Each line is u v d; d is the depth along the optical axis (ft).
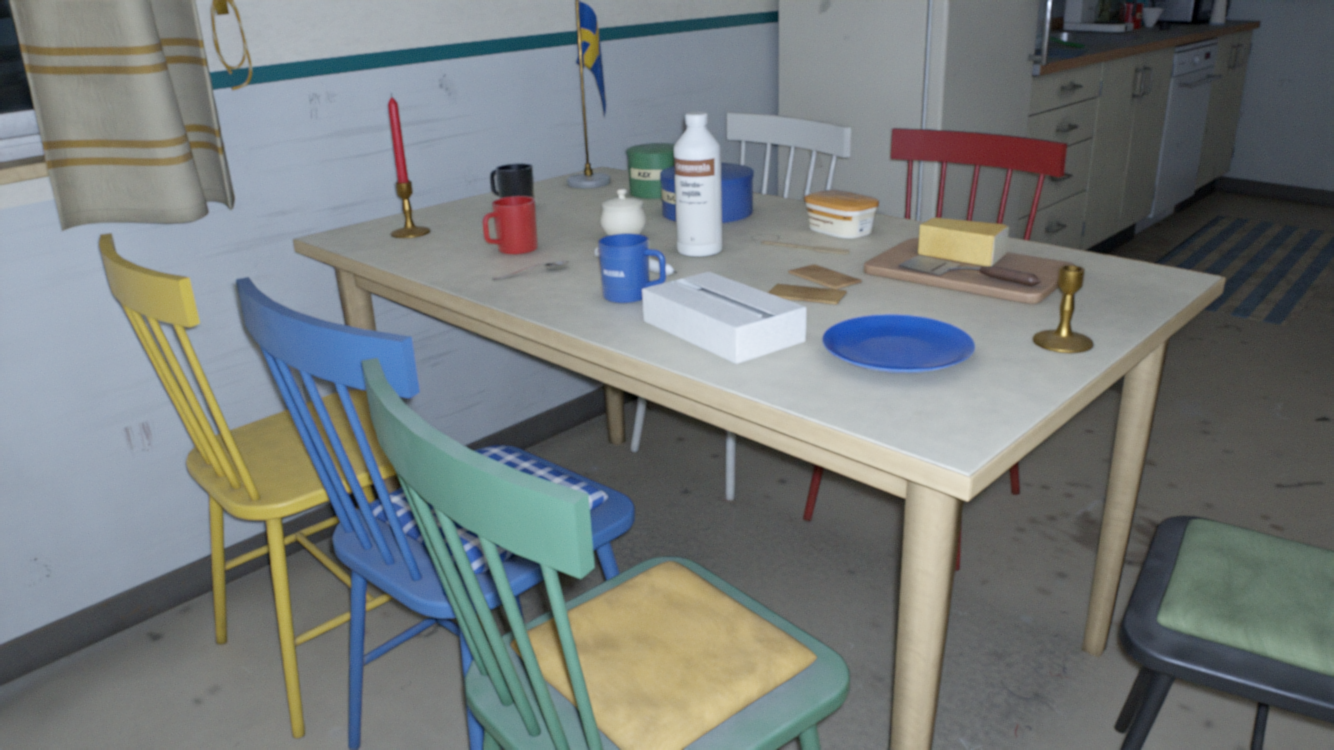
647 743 3.366
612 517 4.925
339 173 6.884
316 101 6.621
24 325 5.656
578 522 2.493
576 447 8.824
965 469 3.273
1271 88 15.918
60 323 5.800
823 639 6.240
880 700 5.705
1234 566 4.156
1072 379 3.913
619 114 8.657
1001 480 8.005
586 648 3.848
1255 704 5.508
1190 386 9.543
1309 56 15.375
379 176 7.118
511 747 3.521
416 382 3.675
